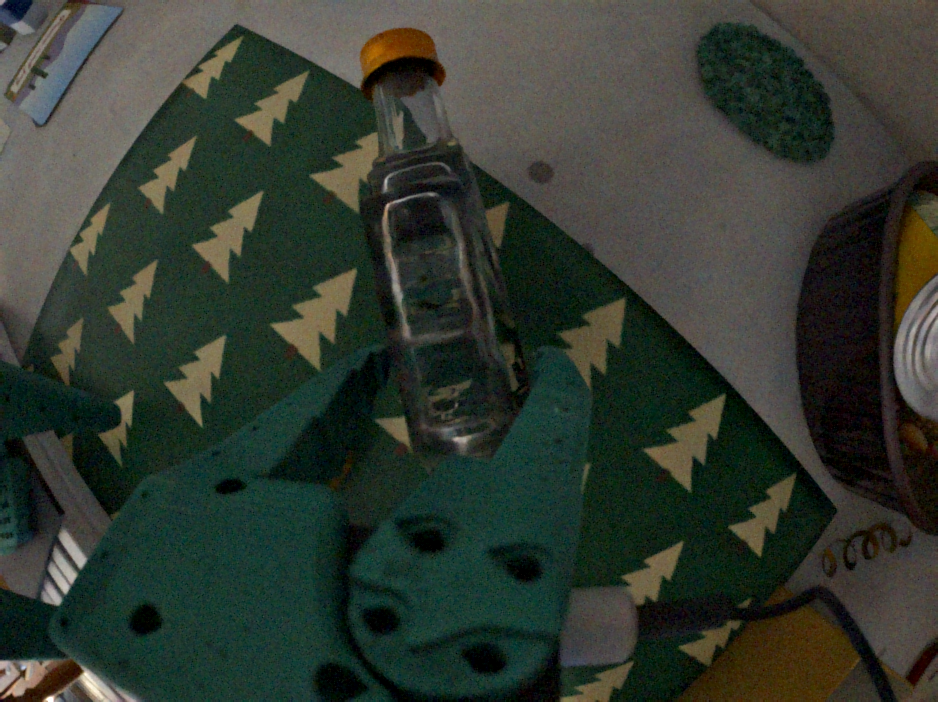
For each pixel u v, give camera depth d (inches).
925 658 6.57
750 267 7.59
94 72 8.57
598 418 7.76
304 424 3.15
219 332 8.17
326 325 8.03
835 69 7.66
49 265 8.55
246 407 8.13
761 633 6.91
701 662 7.58
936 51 4.06
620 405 7.74
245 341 8.13
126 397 8.32
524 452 2.76
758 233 7.58
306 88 8.09
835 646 4.85
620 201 7.75
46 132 8.68
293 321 8.07
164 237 8.27
